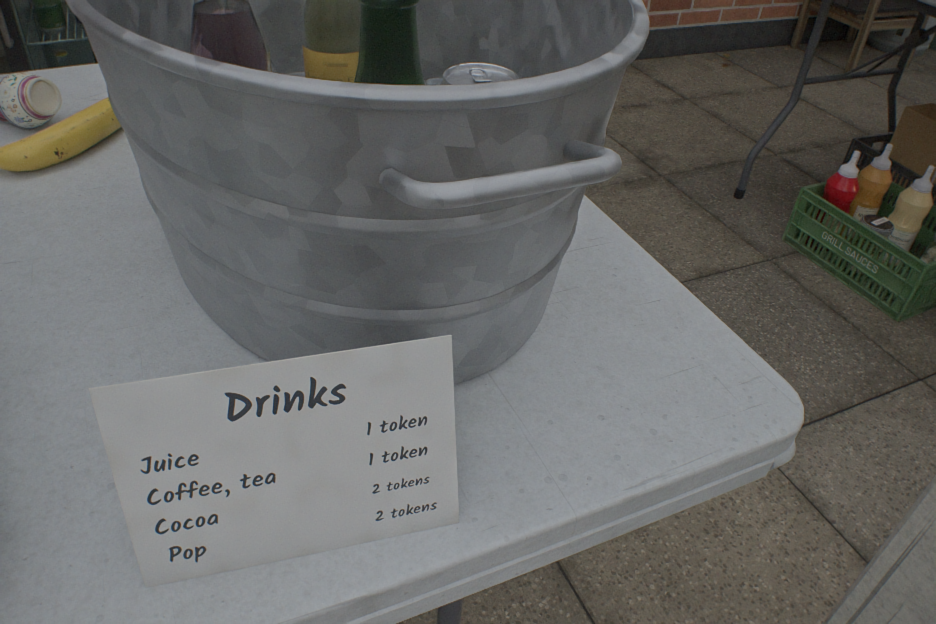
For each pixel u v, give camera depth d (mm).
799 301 1765
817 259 1902
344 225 320
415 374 315
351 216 318
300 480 319
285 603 316
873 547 1211
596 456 393
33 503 348
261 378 295
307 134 290
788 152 2457
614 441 402
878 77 3139
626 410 421
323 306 366
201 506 310
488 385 432
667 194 2158
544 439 400
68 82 761
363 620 337
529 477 379
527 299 409
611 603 1110
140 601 312
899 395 1516
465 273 354
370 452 324
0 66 1987
